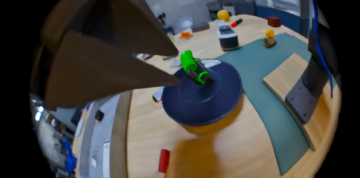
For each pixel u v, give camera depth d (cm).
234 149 11.7
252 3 103.5
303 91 8.3
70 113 100.2
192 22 131.1
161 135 18.2
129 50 7.1
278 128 9.7
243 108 15.4
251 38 28.3
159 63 39.9
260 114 12.9
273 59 18.4
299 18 33.6
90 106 52.4
